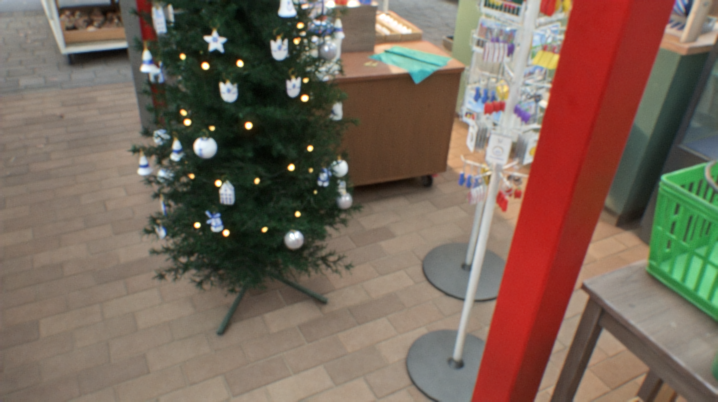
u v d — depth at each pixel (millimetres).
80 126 3310
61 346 1889
